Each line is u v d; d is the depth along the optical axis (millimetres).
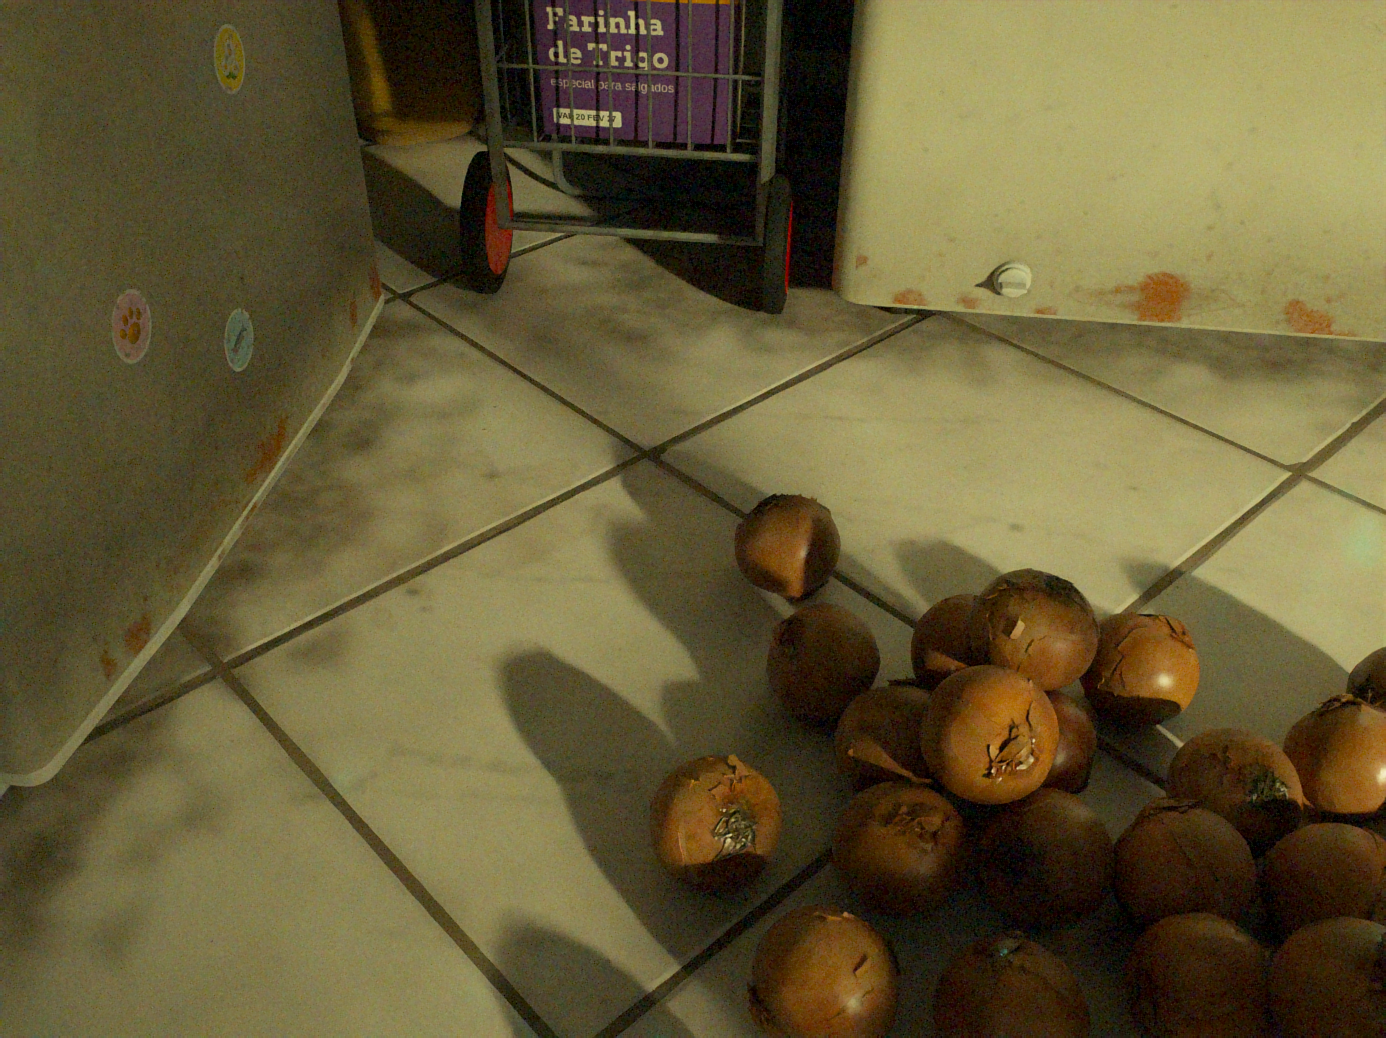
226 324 856
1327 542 976
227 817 759
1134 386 1157
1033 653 723
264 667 861
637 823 757
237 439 887
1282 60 990
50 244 660
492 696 841
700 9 1135
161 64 747
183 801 768
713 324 1246
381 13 1493
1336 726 729
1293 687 850
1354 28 969
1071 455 1068
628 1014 658
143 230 744
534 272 1333
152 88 740
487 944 691
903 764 722
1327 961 566
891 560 956
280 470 959
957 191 1091
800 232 1415
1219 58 996
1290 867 662
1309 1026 563
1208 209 1069
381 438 1083
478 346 1209
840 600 919
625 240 1396
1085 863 662
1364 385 1161
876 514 1001
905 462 1059
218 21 808
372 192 1498
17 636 677
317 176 985
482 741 809
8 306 636
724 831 677
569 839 748
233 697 838
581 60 1178
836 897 716
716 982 673
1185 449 1076
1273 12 970
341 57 1031
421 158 1582
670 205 1471
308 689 845
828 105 1741
